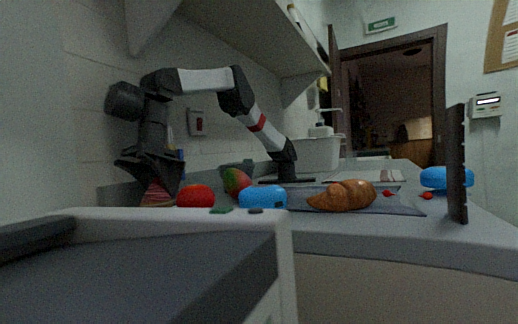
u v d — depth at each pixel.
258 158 1.353
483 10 3.108
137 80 0.702
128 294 0.159
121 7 0.675
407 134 8.433
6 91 0.475
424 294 0.358
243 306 0.194
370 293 0.382
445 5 3.205
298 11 2.182
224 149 1.064
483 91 3.114
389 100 8.632
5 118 0.470
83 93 0.576
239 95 0.793
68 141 0.544
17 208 0.475
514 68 3.042
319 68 1.568
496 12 3.071
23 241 0.323
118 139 0.642
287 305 0.275
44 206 0.505
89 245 0.332
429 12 3.253
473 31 3.130
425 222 0.416
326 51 3.271
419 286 0.359
